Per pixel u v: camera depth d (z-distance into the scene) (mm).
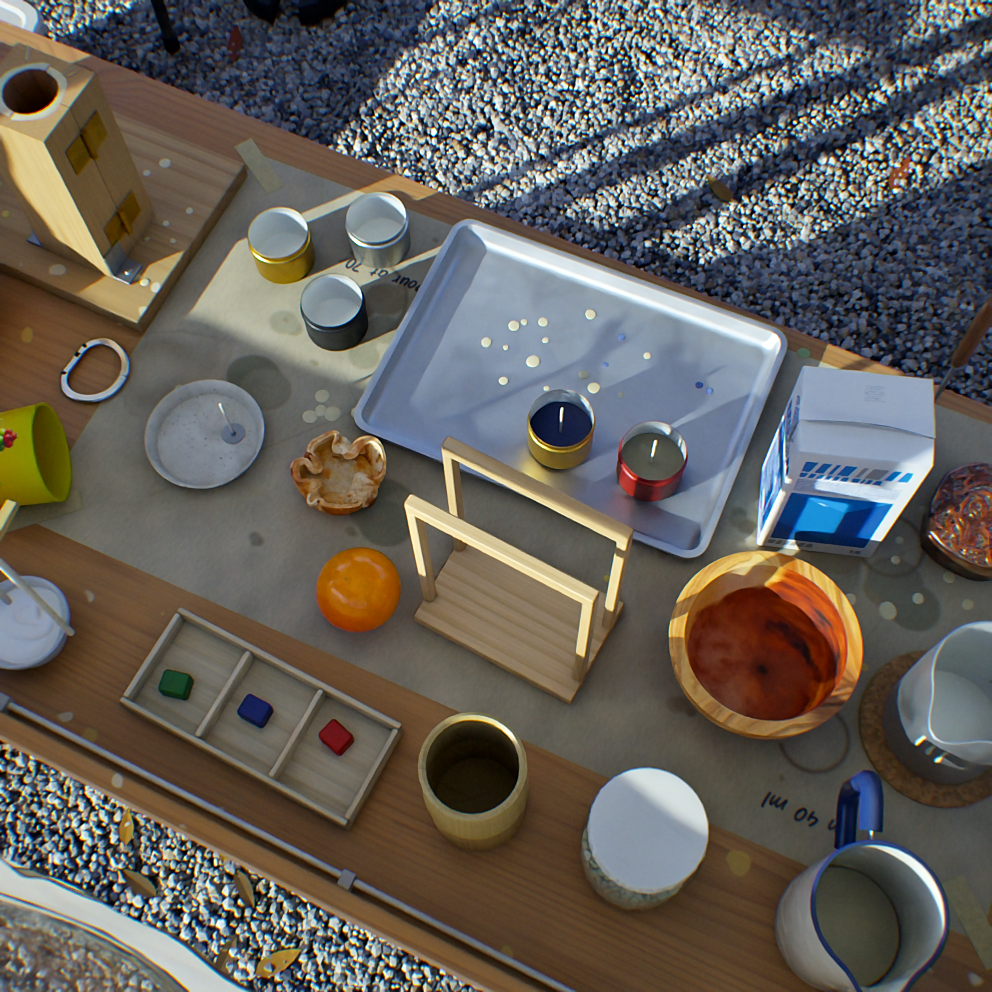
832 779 967
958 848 945
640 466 1048
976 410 1084
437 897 941
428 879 946
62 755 937
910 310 2050
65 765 934
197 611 1031
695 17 2290
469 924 933
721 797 964
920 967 806
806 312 2049
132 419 1099
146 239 1148
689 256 2114
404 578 1037
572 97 2227
